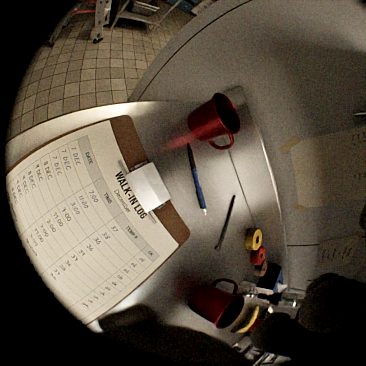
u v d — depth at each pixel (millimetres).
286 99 255
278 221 340
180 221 189
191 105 273
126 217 124
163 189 162
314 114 231
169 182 195
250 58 257
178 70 380
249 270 317
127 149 147
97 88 638
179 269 158
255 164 326
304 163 275
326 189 257
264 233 383
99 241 85
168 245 157
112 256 89
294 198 319
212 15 237
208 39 284
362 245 195
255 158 320
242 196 367
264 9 165
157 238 148
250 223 376
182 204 204
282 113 271
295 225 339
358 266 194
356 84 142
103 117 123
